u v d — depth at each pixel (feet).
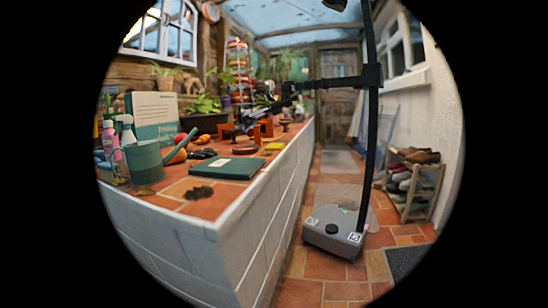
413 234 2.703
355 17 6.595
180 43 3.997
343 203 4.300
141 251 1.375
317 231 2.706
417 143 3.926
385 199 4.239
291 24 7.541
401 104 4.895
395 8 4.612
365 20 1.840
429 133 3.313
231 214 0.977
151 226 1.099
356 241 2.305
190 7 4.031
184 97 4.131
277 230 2.218
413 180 2.841
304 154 5.344
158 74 3.573
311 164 7.631
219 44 5.823
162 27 3.247
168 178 1.475
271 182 1.934
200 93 4.726
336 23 7.322
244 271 1.190
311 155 8.689
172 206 1.000
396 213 3.540
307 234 2.864
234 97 5.080
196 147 2.848
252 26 7.427
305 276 2.262
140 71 3.045
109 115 1.916
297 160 3.875
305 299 1.838
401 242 2.593
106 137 1.564
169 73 3.599
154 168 1.335
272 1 5.401
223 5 5.247
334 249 2.518
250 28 7.621
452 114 2.392
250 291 1.267
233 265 1.032
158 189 1.234
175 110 3.210
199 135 3.489
